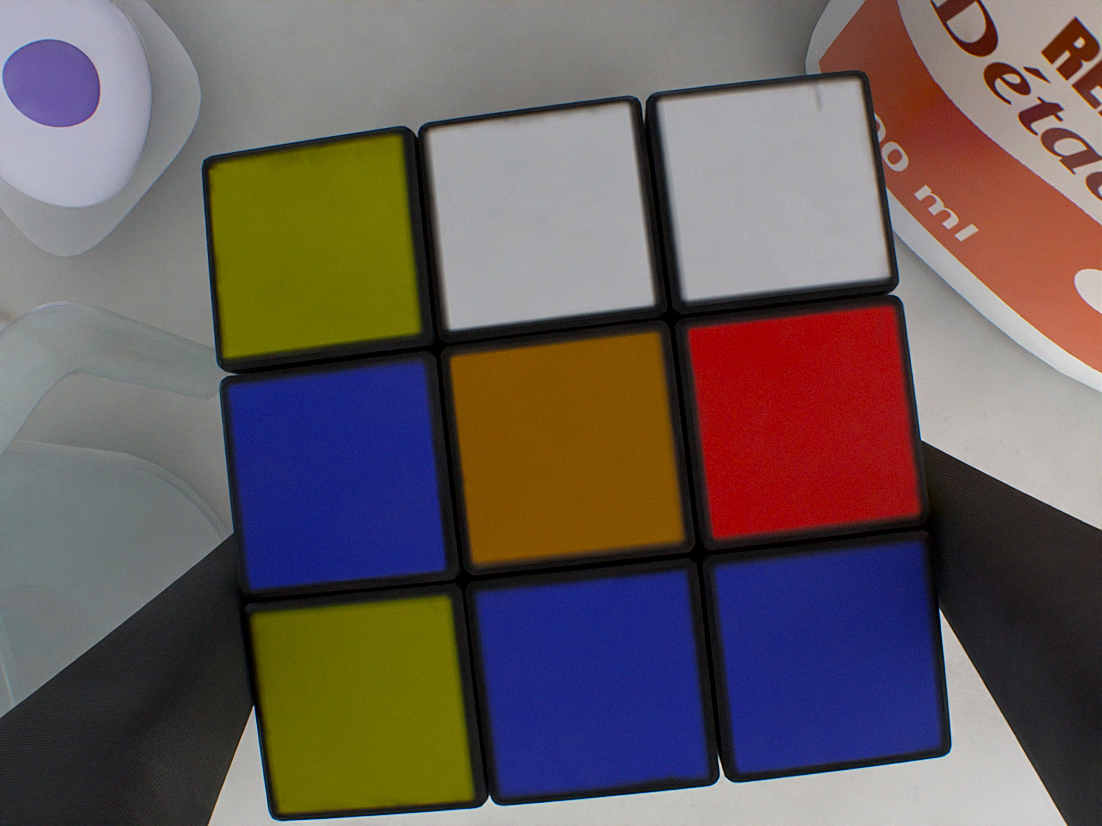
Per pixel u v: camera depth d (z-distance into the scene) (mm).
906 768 165
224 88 176
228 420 100
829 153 97
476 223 99
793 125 97
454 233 99
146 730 78
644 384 97
